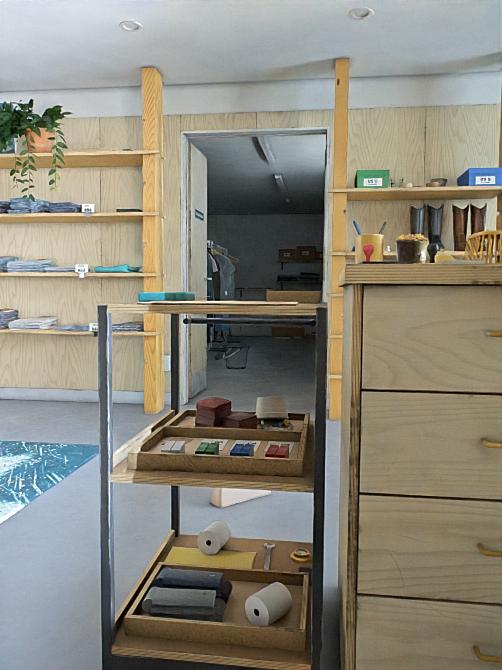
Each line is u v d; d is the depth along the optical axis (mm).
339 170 3812
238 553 1574
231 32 3404
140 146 4342
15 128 4095
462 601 1088
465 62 3821
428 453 1070
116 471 1156
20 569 1806
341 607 1366
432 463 1070
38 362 4577
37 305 4543
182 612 1212
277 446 1216
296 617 1252
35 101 4434
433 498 1076
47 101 4422
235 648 1159
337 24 3293
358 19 3223
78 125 4394
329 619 1542
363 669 1116
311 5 3077
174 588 1304
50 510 2292
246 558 1542
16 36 3480
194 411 1619
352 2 3042
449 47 3590
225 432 1374
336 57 3755
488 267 1013
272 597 1216
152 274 4001
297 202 9826
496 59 3768
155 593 1236
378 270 1038
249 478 1118
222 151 6294
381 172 3757
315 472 1080
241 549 1605
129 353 4472
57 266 4498
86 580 1740
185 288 4443
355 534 1099
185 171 4381
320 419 1072
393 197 4004
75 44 3587
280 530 2116
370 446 1083
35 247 4511
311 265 11190
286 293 1388
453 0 3013
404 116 4076
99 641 1438
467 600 1080
